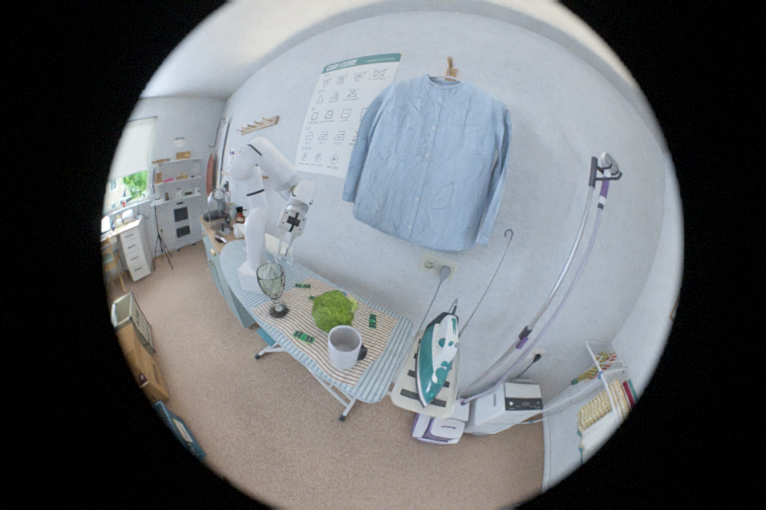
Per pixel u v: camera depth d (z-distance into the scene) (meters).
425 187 0.507
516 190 0.484
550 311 0.514
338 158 0.689
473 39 0.305
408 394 0.324
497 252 0.565
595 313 0.388
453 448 0.466
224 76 0.522
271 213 0.968
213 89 0.625
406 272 0.719
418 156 0.481
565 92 0.237
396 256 0.715
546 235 0.472
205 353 0.524
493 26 0.214
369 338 0.468
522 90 0.340
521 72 0.302
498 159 0.429
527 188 0.464
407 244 0.685
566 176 0.379
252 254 0.446
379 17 0.355
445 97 0.395
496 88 0.383
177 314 0.547
